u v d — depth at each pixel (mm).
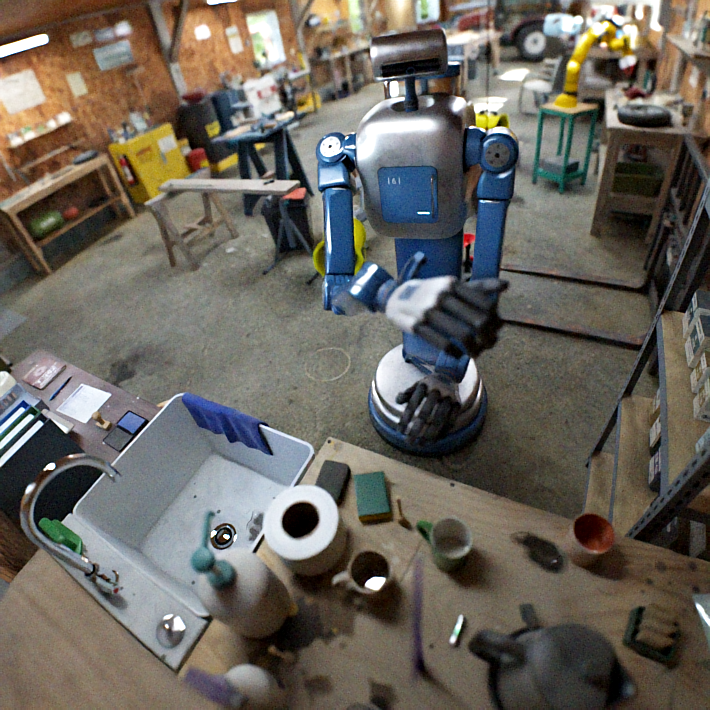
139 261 4180
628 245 2914
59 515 1100
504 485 1757
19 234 4504
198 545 1229
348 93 8991
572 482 1700
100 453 1301
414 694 607
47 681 329
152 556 1221
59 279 4302
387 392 1910
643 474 1174
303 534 854
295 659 677
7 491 950
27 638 361
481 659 580
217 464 1448
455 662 631
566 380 2110
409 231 1279
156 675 328
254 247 3887
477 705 578
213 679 449
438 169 1097
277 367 2583
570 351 2252
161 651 746
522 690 470
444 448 1871
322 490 809
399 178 1152
